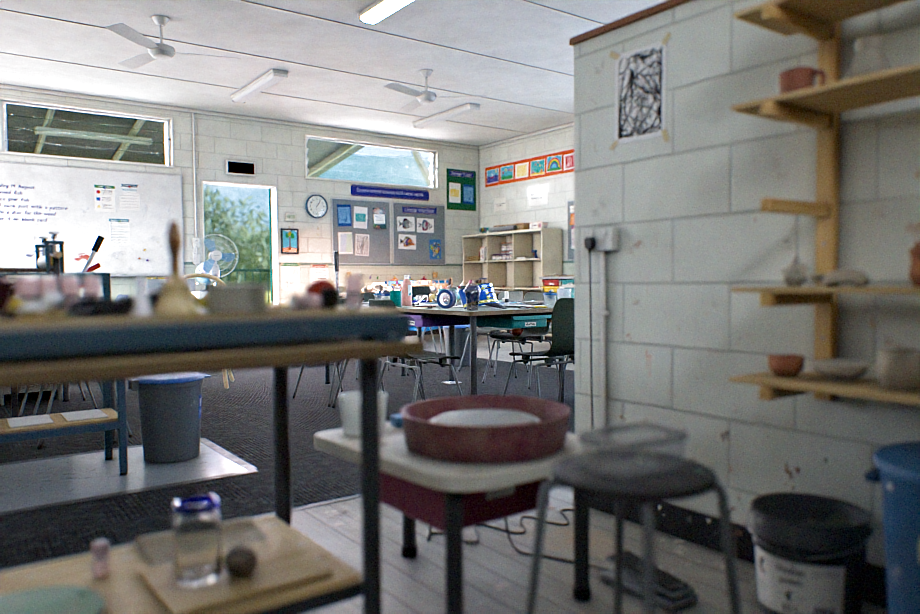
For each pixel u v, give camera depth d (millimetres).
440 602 1802
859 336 1780
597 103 2456
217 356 1138
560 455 1680
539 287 9692
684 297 2194
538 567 1393
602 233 2411
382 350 1317
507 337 5455
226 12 5499
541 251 9503
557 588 1877
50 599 1264
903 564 1351
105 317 1141
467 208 11030
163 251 8394
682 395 2212
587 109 2494
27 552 2164
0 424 2905
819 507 1821
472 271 11034
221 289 1222
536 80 7460
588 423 2539
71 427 2892
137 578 1389
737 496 2069
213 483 2888
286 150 9271
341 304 4385
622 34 2358
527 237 10117
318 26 5820
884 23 1710
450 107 8592
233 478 2959
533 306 4293
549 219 9907
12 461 3277
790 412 1931
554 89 7821
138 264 8236
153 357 1109
